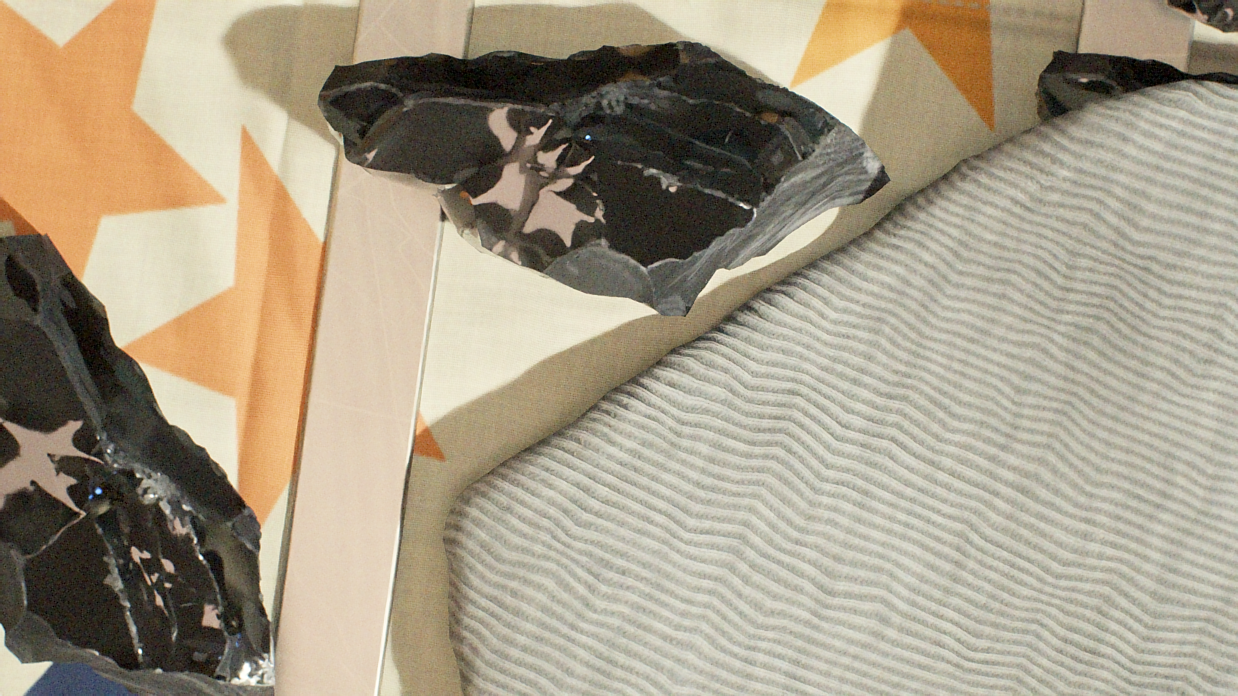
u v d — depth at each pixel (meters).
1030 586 0.451
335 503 0.459
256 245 0.461
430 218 0.460
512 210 0.440
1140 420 0.447
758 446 0.451
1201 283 0.437
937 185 0.450
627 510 0.448
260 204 0.461
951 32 0.461
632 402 0.451
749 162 0.445
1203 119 0.433
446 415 0.461
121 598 0.441
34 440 0.440
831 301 0.457
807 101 0.452
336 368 0.460
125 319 0.461
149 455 0.443
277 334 0.461
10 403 0.440
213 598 0.446
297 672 0.459
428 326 0.460
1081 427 0.450
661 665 0.447
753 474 0.450
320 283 0.461
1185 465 0.447
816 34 0.461
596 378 0.461
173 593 0.444
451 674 0.460
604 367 0.461
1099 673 0.449
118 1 0.461
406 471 0.460
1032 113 0.461
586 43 0.461
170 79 0.461
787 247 0.461
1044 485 0.452
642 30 0.461
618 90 0.443
